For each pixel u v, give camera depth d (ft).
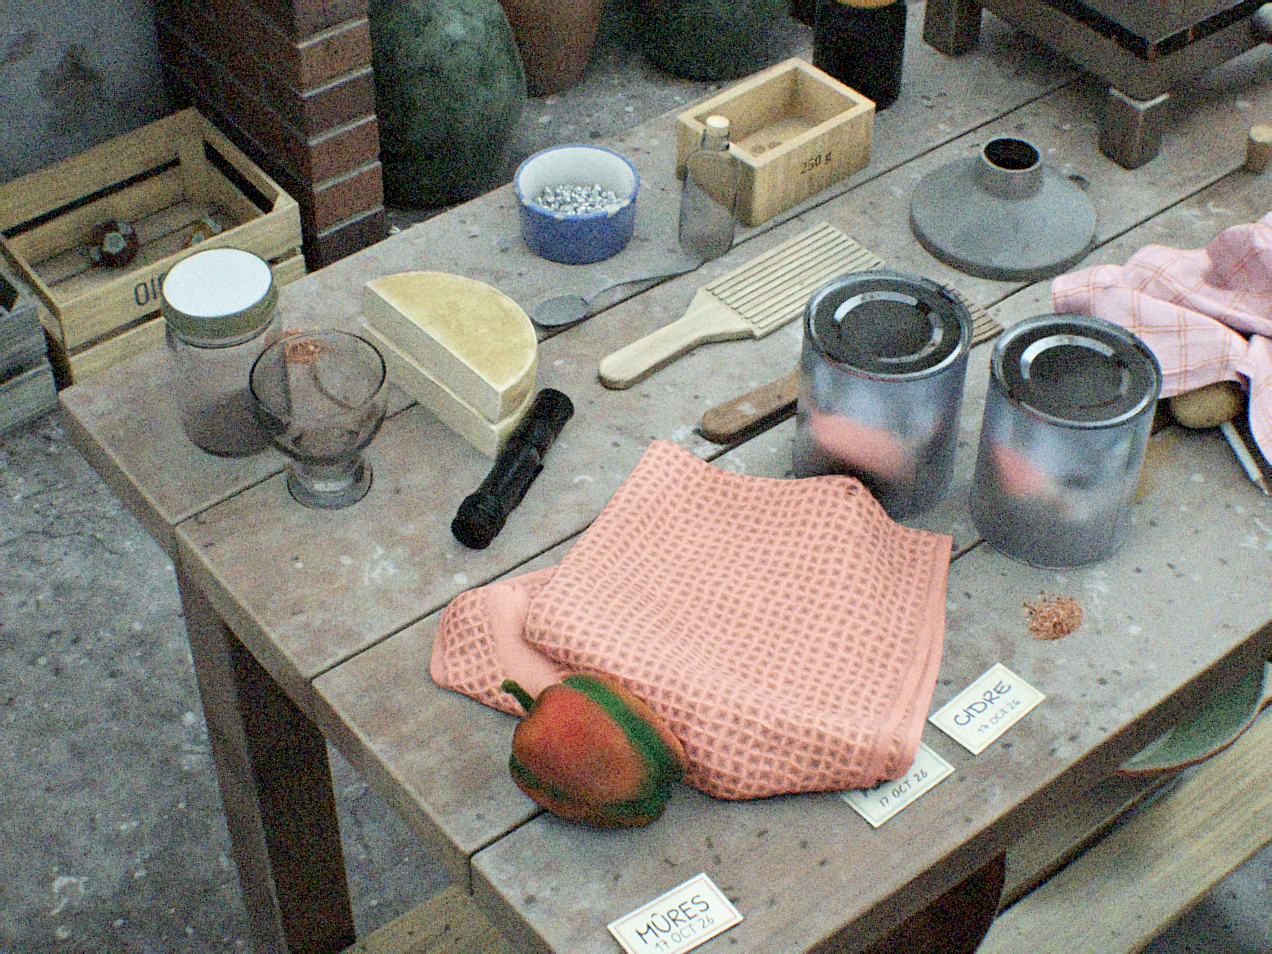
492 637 4.155
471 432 4.670
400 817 4.128
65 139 9.890
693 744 3.957
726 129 4.971
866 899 3.845
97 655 7.973
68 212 9.914
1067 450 4.200
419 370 4.721
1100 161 5.445
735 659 4.161
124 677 7.898
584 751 3.816
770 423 4.746
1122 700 4.174
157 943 7.063
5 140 9.674
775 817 3.978
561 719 3.834
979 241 5.090
